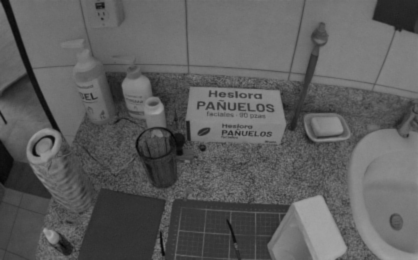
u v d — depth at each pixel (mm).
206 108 644
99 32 616
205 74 695
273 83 680
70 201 487
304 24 568
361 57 609
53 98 796
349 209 556
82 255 478
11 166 1546
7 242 1212
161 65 689
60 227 519
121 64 692
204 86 705
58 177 431
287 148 664
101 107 659
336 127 661
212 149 660
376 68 625
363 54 601
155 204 560
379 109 704
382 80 650
